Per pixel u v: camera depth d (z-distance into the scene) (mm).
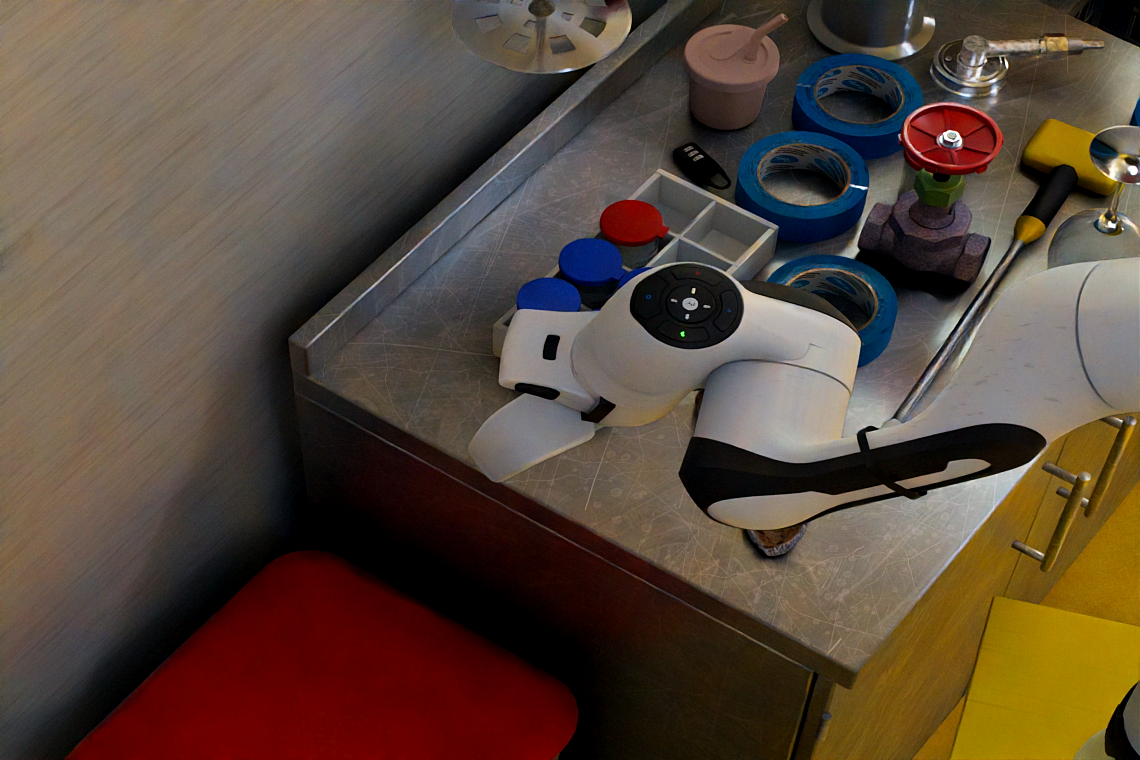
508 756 2239
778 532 2092
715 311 1705
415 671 2284
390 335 2219
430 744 2239
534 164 2324
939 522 2118
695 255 2237
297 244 2198
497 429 1869
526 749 2246
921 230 2216
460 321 2230
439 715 2257
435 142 2308
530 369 1827
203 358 2176
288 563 2359
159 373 2123
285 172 2100
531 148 2296
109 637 2349
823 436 1737
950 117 2151
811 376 1742
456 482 2180
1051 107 2406
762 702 2171
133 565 2301
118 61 1784
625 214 2205
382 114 2185
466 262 2270
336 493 2347
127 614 2353
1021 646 2206
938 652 2458
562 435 1870
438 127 2295
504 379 1828
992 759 2138
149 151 1895
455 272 2263
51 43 1700
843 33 2427
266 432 2375
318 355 2177
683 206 2295
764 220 2247
